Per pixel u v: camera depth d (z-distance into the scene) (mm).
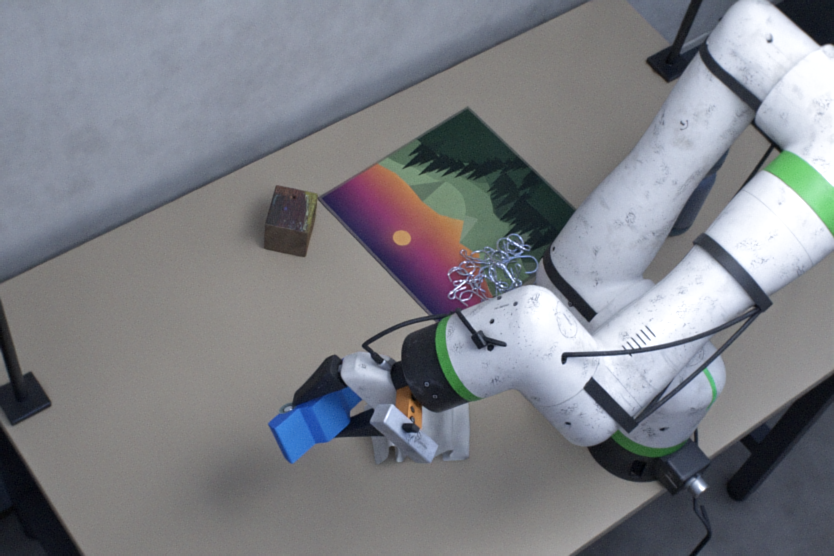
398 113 2165
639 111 2235
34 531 2312
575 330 1435
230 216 2013
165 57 1806
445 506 1803
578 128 2197
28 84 1676
